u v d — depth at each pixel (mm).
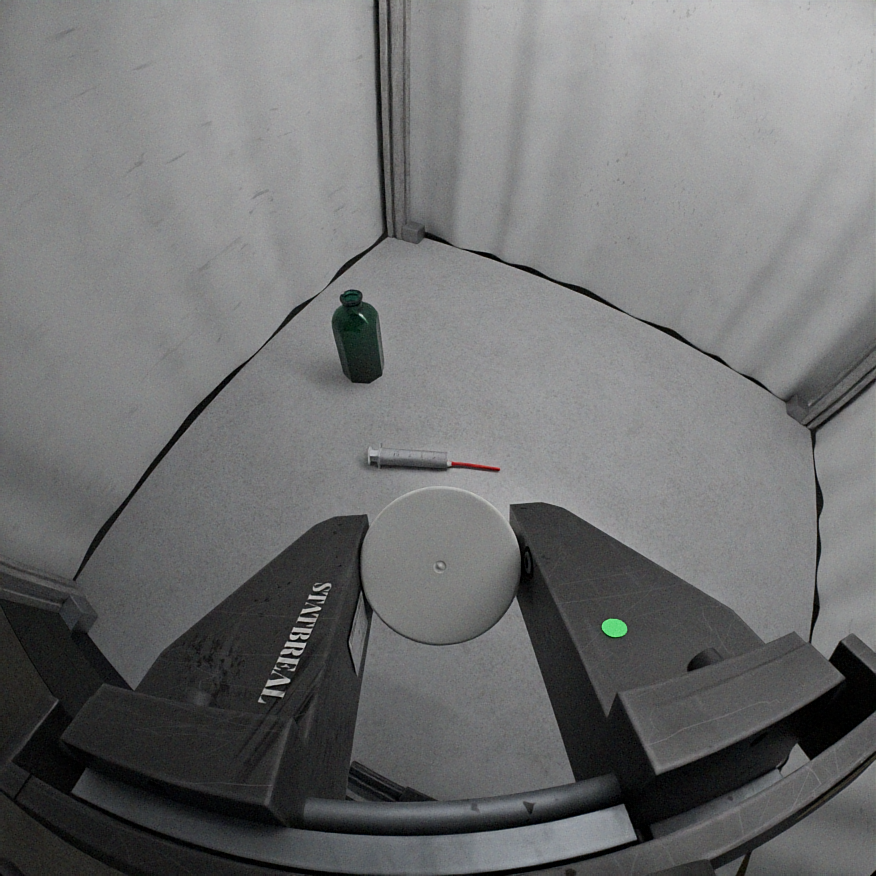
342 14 355
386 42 437
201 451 512
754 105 302
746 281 512
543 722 351
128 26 163
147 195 311
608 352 645
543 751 332
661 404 590
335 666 59
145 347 417
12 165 160
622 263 639
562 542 87
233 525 458
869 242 318
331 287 707
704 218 484
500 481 509
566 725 56
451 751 334
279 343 626
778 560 445
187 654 54
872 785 133
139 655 354
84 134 207
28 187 186
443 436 542
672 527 477
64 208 233
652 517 485
